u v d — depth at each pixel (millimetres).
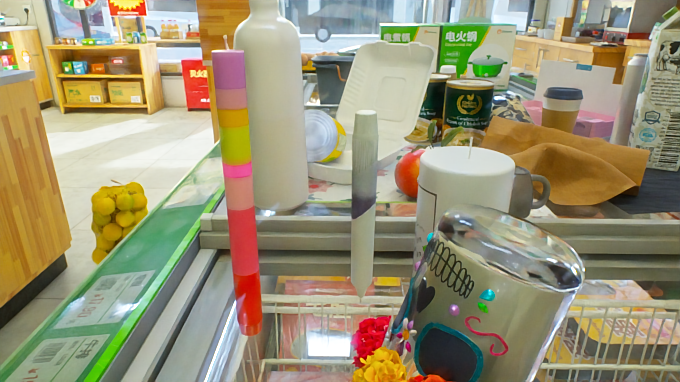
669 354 608
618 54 2947
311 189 648
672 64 671
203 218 517
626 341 592
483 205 339
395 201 608
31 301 1786
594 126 880
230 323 493
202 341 390
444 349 278
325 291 751
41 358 342
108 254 1879
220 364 443
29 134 1756
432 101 829
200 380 358
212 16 2516
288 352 691
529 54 3980
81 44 4859
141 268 456
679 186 660
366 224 397
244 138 333
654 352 607
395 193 634
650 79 693
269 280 789
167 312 413
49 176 1877
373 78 856
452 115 772
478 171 333
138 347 368
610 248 510
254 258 371
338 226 520
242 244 361
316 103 1809
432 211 356
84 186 2945
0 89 1605
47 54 5141
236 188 343
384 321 334
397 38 1546
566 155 612
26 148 1740
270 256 525
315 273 515
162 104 5258
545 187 566
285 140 535
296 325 714
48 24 5036
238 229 356
